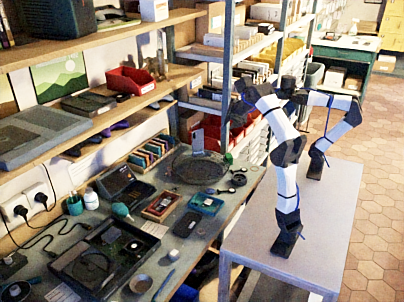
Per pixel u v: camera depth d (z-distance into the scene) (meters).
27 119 1.078
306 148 3.529
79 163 1.454
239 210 2.559
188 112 2.053
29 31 1.025
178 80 1.468
